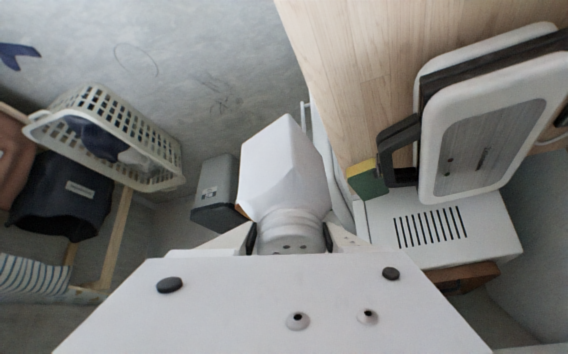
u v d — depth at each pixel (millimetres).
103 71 1047
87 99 1018
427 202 458
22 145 1049
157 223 1943
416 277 81
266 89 1203
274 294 67
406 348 54
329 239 133
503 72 241
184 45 991
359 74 301
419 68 302
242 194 144
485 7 250
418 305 68
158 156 1266
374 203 574
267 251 128
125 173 1450
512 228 487
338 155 434
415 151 398
